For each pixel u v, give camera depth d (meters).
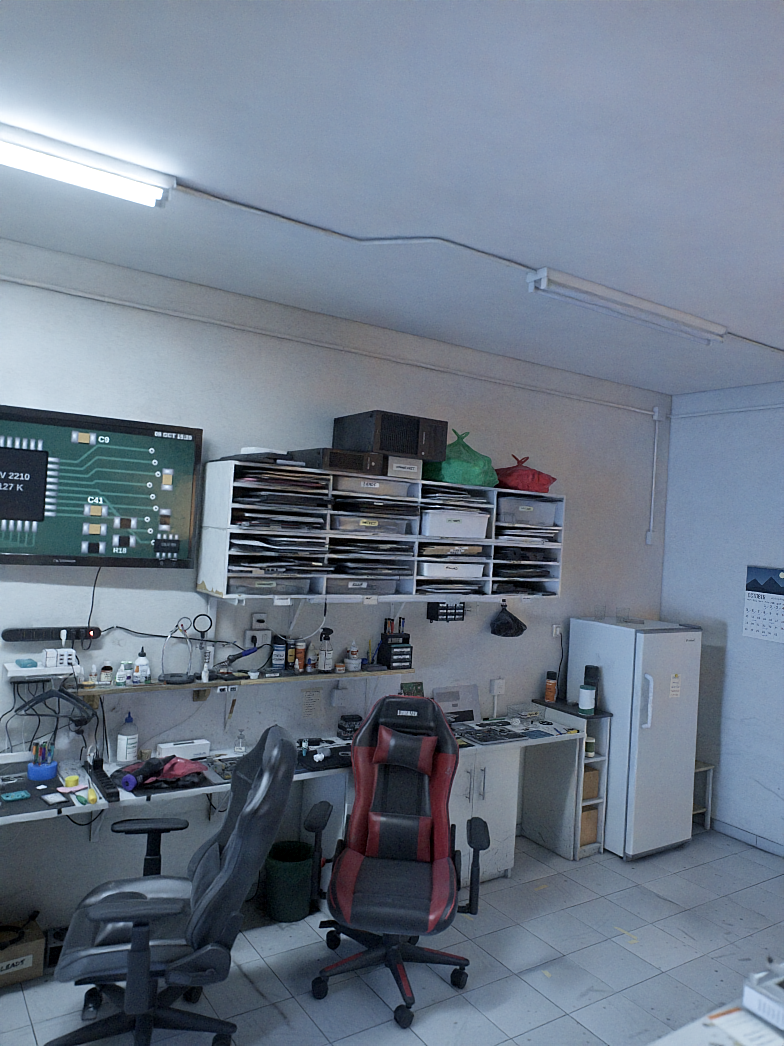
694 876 4.284
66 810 2.825
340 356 3.963
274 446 3.764
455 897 2.959
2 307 3.087
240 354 3.657
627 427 5.227
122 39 1.738
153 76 1.877
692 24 1.574
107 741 3.345
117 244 3.071
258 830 2.508
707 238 2.660
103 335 3.306
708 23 1.569
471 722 4.424
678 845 4.684
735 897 4.058
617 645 4.532
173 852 3.520
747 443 4.984
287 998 2.971
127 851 3.404
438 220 2.642
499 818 4.049
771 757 4.727
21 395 3.132
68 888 3.269
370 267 3.162
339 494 3.587
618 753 4.479
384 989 3.064
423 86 1.850
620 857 4.463
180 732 3.525
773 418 4.847
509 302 3.525
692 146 2.054
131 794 3.000
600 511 5.091
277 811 2.563
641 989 3.171
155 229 2.884
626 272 3.042
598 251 2.838
